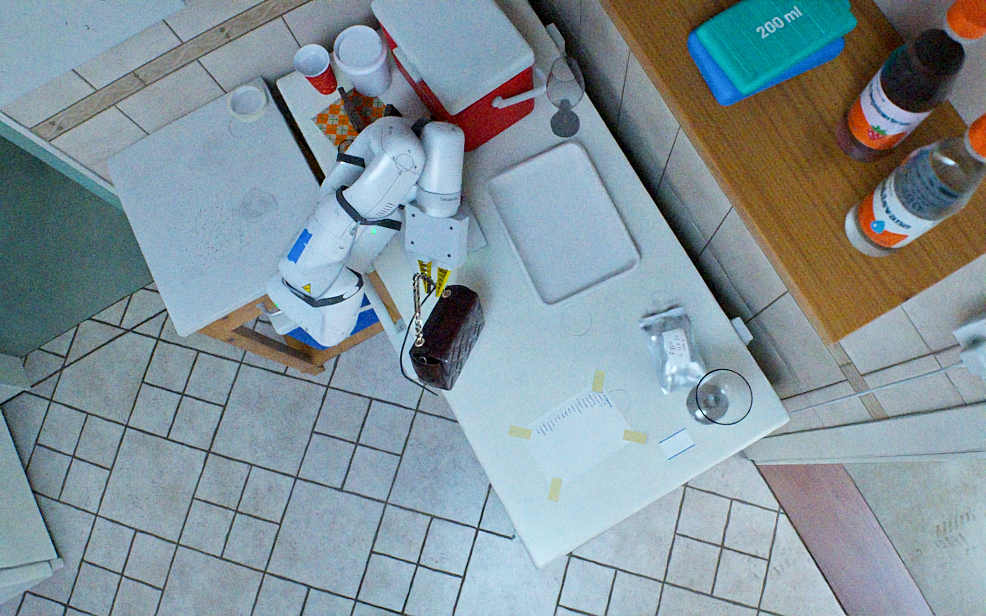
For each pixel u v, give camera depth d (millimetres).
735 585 2252
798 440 1778
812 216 733
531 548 1440
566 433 1487
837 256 724
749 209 734
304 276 1156
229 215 1585
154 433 2345
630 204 1593
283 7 1511
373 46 1540
